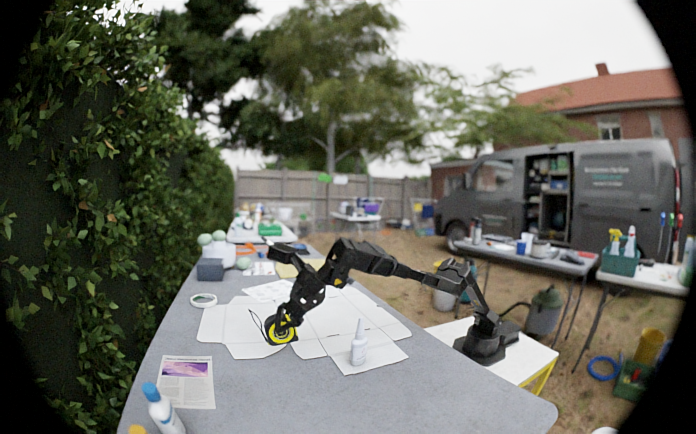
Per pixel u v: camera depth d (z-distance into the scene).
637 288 0.504
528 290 2.422
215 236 1.099
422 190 9.231
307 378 0.422
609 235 1.655
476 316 0.685
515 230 3.207
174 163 1.506
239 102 9.518
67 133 0.323
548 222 3.107
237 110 9.507
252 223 2.623
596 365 0.706
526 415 0.220
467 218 4.182
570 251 1.155
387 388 0.392
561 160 2.578
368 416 0.314
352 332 0.623
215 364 0.416
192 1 5.751
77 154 0.355
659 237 0.877
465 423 0.258
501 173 7.509
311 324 0.660
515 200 3.224
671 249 0.652
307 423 0.292
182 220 1.406
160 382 0.296
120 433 0.116
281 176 7.328
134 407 0.195
